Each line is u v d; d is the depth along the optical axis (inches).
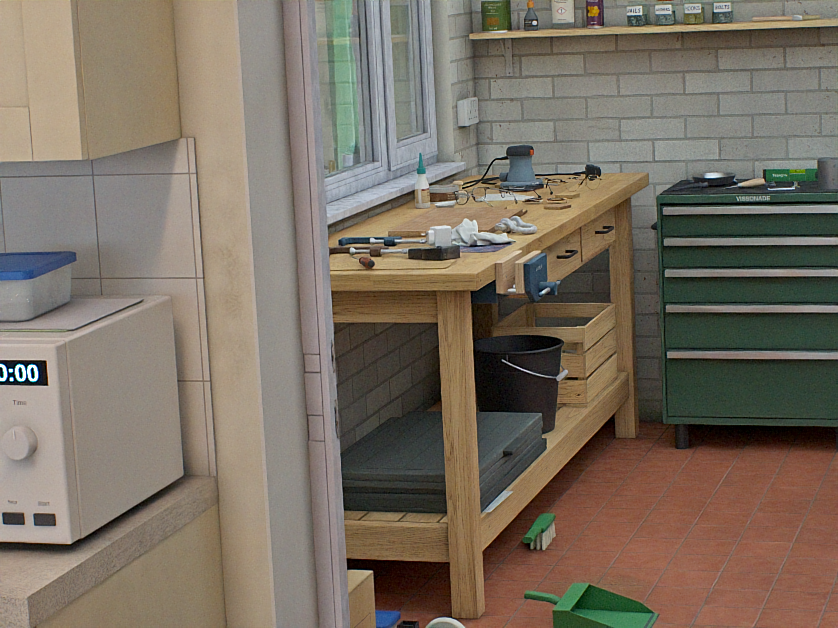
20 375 106.78
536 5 288.29
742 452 273.57
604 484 261.00
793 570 221.88
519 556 232.09
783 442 277.80
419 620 211.66
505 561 230.47
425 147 277.14
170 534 116.84
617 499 253.69
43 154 108.97
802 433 282.24
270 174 122.77
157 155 120.56
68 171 122.35
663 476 263.42
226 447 122.75
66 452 107.16
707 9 281.69
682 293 272.29
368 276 205.81
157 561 115.35
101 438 110.88
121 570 111.04
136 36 114.39
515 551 234.08
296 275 126.84
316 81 127.06
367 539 213.65
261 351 121.49
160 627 115.73
